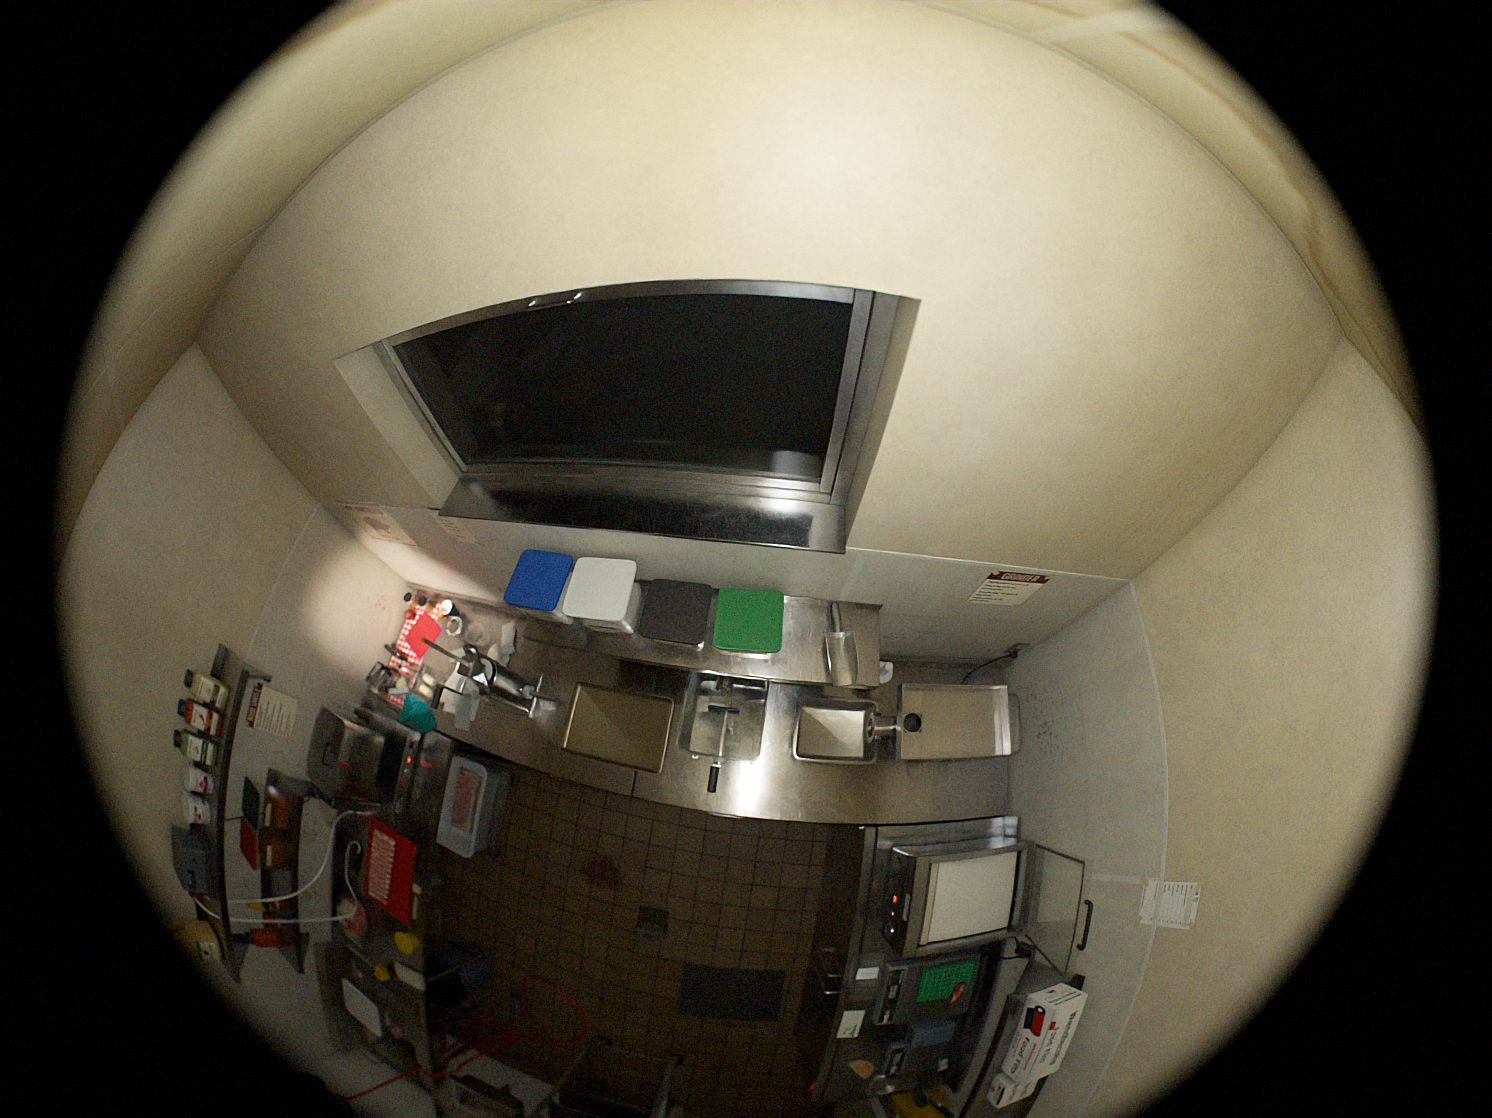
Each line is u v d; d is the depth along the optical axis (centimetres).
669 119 24.4
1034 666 131.8
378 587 151.2
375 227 28.6
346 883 81.9
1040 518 71.6
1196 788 40.5
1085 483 60.1
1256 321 16.9
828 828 181.0
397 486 92.2
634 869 179.2
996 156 21.8
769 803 130.9
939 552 88.3
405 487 92.2
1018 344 42.2
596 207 34.1
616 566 106.2
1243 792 25.4
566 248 39.0
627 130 25.3
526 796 199.3
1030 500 67.8
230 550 62.0
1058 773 99.2
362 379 61.0
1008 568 89.1
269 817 49.7
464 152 23.4
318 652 109.5
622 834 191.2
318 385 55.5
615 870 177.9
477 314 58.4
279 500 86.3
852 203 32.0
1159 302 26.8
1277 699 24.7
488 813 175.4
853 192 30.7
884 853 117.1
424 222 31.0
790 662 110.0
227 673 52.3
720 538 91.9
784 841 190.3
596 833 190.3
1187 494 52.3
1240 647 39.6
